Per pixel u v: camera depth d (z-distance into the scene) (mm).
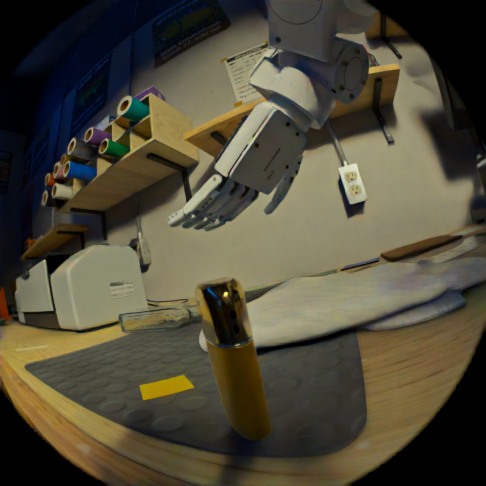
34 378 129
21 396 99
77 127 1337
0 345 240
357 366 94
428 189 537
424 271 141
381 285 134
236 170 225
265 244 765
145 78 1052
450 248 283
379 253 612
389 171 597
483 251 166
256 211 780
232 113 598
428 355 73
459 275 107
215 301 68
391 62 552
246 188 270
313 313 142
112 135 741
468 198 461
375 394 68
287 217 737
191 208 256
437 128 502
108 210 1101
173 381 129
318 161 696
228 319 67
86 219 1193
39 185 1610
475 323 67
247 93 799
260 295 496
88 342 288
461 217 478
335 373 96
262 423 62
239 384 64
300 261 717
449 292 108
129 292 495
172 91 958
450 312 97
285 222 740
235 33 829
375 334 127
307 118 216
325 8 113
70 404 96
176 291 907
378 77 446
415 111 537
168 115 744
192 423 80
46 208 1491
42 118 1819
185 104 921
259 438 61
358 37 597
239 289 71
